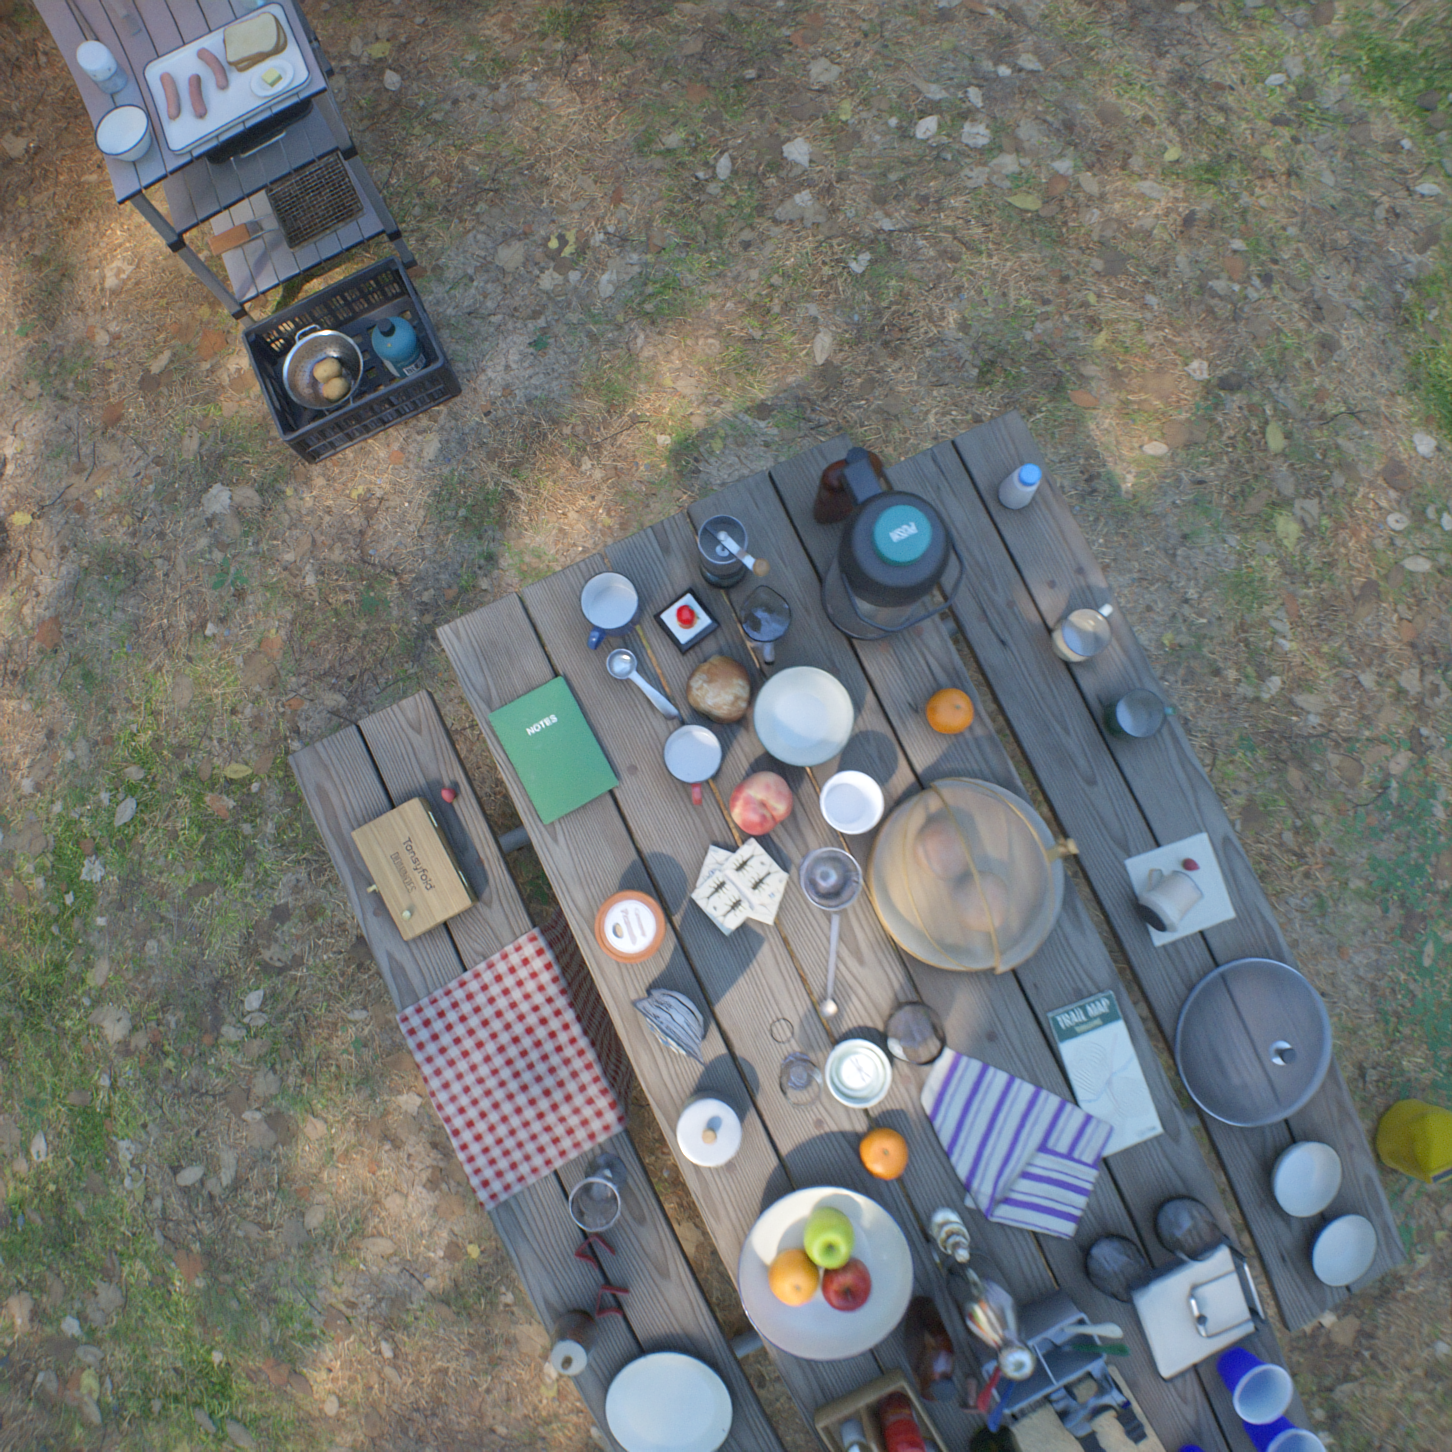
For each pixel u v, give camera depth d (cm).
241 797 233.7
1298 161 249.3
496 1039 185.8
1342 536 239.3
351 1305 223.0
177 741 234.9
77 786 234.0
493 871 188.7
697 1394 179.2
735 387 242.6
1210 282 245.3
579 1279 182.0
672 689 160.6
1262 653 236.4
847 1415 149.7
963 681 160.7
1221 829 189.4
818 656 161.1
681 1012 145.8
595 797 158.8
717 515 147.4
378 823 184.5
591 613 161.4
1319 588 238.3
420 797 186.6
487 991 186.5
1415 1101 221.9
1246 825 233.0
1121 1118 154.0
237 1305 222.6
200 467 241.0
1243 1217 184.6
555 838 158.4
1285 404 242.4
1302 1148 182.9
